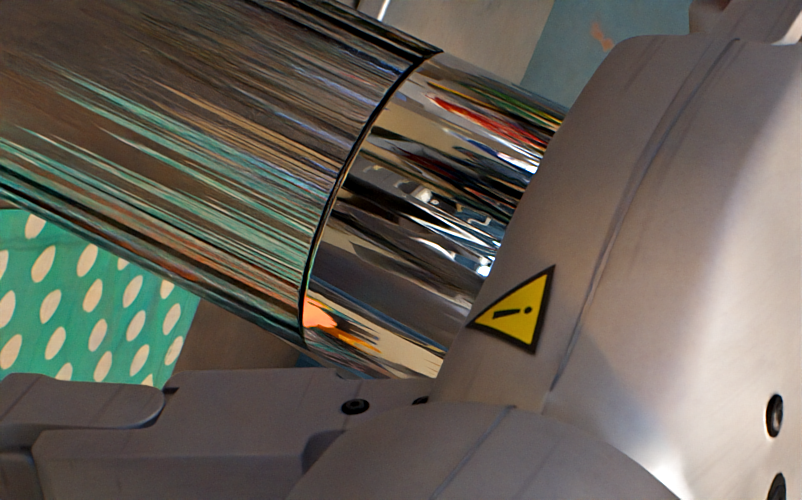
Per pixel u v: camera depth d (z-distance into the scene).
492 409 0.206
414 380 0.249
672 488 0.213
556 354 0.220
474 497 0.193
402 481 0.196
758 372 0.224
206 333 0.642
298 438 0.240
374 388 0.249
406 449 0.201
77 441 0.244
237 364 0.685
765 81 0.244
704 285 0.221
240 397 0.250
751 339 0.223
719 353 0.220
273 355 0.718
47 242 0.501
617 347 0.218
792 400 0.234
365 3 0.534
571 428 0.204
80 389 0.255
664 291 0.221
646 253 0.224
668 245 0.224
